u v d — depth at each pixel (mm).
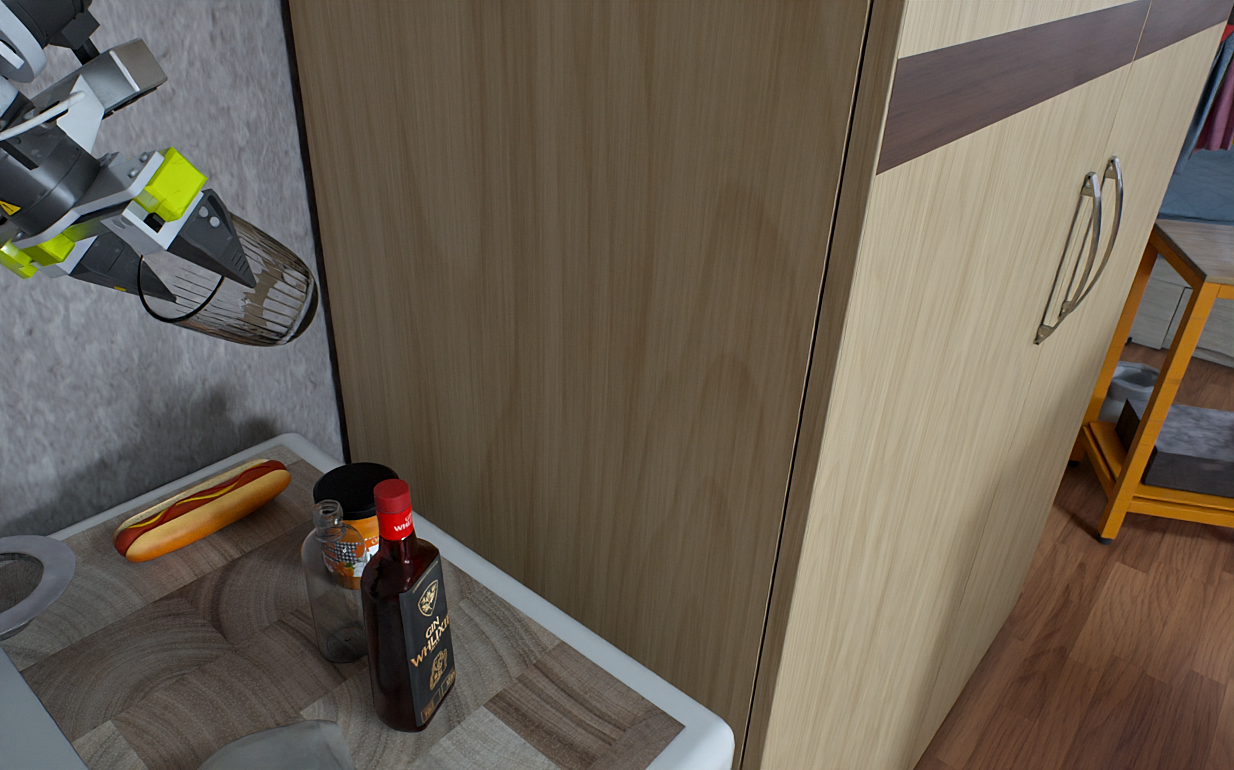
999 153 635
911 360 644
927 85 485
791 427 568
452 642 631
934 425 765
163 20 712
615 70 559
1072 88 729
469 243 721
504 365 749
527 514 808
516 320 716
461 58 649
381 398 910
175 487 781
